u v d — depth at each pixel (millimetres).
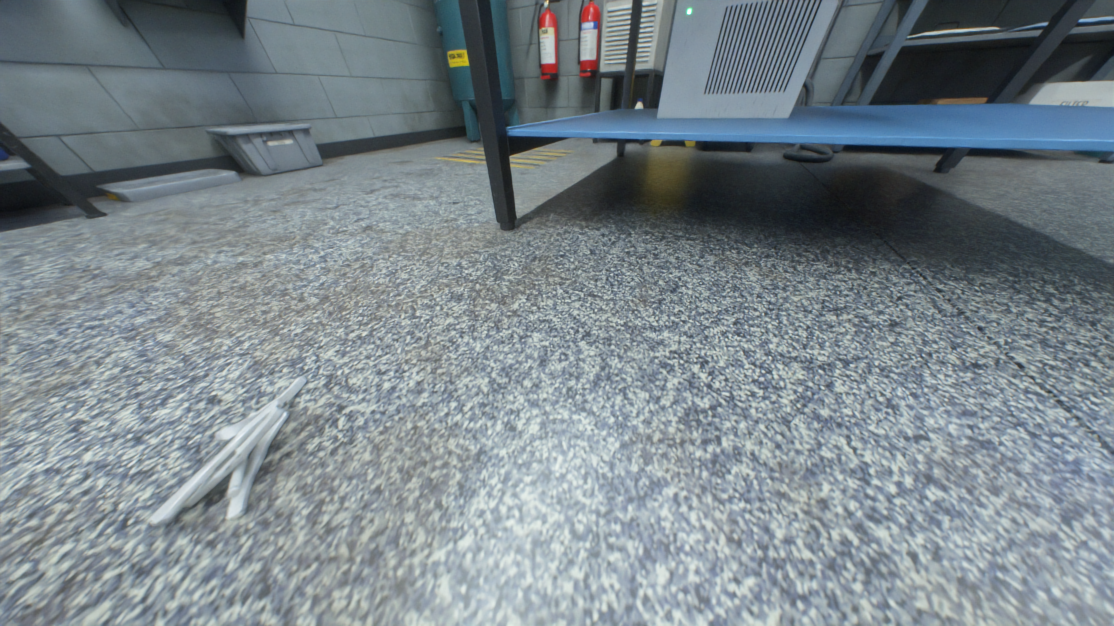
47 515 239
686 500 236
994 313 419
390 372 357
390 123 2105
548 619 184
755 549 210
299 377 341
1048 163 1192
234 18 1320
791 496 237
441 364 366
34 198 1035
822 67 1654
